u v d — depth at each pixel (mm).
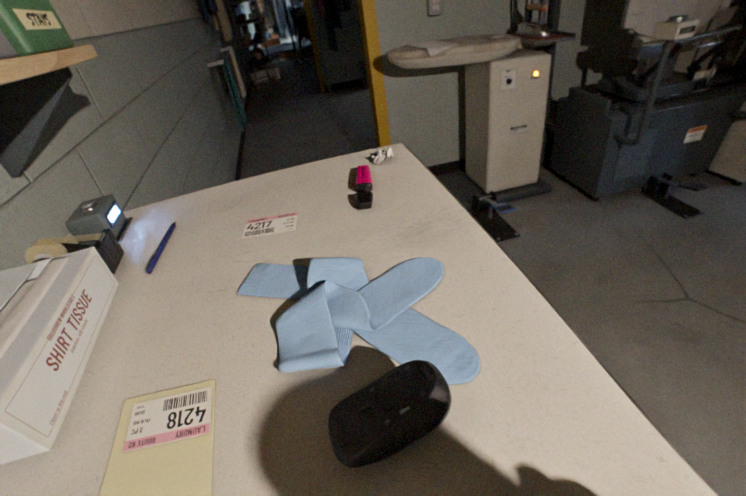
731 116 1884
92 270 454
